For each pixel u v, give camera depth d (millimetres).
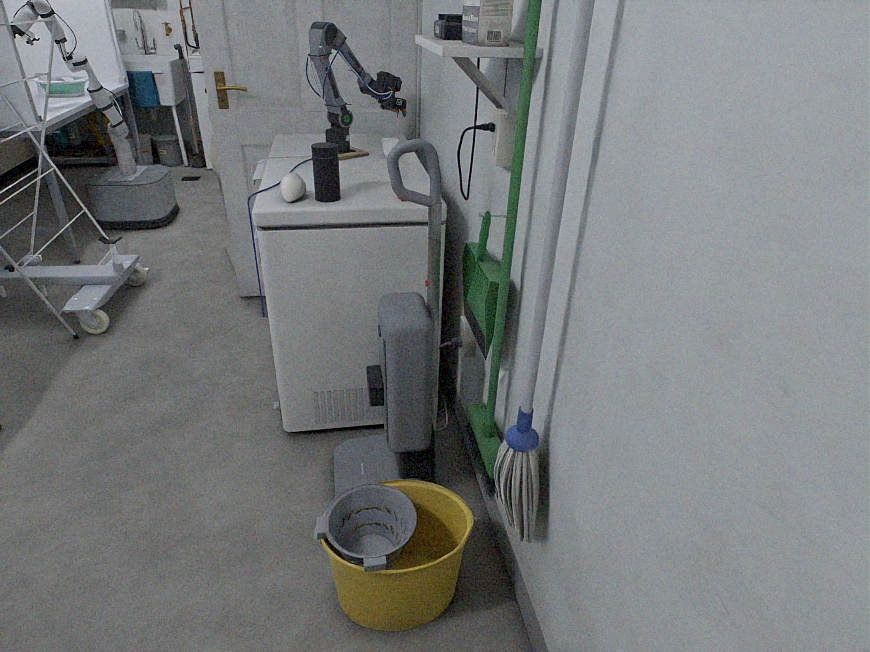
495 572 1562
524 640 1399
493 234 1497
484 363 1675
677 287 704
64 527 1650
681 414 713
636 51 763
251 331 2628
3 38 2613
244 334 2604
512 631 1418
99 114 4663
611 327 881
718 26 603
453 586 1439
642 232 776
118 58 4057
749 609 611
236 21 2297
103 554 1575
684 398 704
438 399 2225
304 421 1973
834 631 504
